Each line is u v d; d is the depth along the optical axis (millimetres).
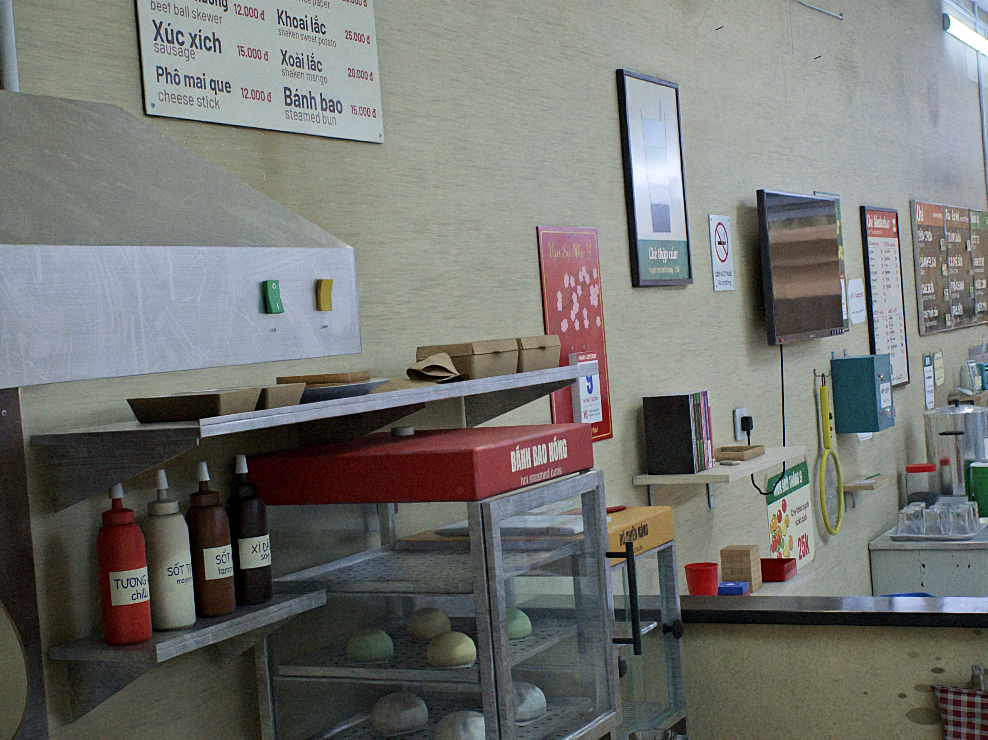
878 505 5579
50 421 1972
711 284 4167
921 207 6399
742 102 4488
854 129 5591
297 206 2482
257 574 2139
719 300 4216
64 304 1279
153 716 2110
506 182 3135
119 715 2052
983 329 7533
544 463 2262
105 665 1938
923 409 6298
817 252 4796
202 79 2272
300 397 2102
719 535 4108
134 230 1399
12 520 1897
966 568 5282
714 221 4204
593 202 3511
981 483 5651
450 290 2905
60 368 1270
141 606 1920
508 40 3180
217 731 2228
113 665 1932
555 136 3353
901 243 6129
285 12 2469
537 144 3272
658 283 3778
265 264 1528
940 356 6621
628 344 3641
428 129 2868
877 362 5114
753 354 4443
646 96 3793
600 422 3461
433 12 2910
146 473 2127
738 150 4431
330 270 1628
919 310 6301
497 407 2885
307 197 2508
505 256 3112
